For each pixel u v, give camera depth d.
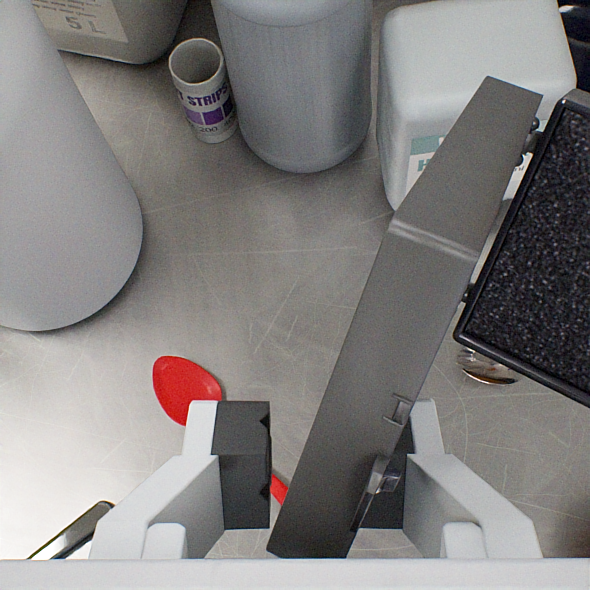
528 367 0.226
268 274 0.590
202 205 0.609
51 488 0.558
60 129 0.432
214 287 0.590
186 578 0.124
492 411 0.552
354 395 0.136
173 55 0.560
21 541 0.550
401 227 0.123
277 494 0.539
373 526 0.167
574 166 0.204
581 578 0.122
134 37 0.606
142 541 0.140
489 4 0.460
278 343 0.576
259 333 0.579
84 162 0.469
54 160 0.436
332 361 0.569
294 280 0.588
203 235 0.602
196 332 0.582
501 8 0.459
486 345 0.229
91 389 0.576
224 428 0.164
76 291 0.539
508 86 0.194
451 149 0.152
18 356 0.586
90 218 0.497
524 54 0.450
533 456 0.542
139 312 0.589
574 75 0.450
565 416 0.548
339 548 0.149
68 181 0.457
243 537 0.541
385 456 0.138
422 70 0.452
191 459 0.157
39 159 0.423
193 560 0.128
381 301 0.128
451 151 0.151
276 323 0.580
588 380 0.221
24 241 0.461
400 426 0.135
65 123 0.437
